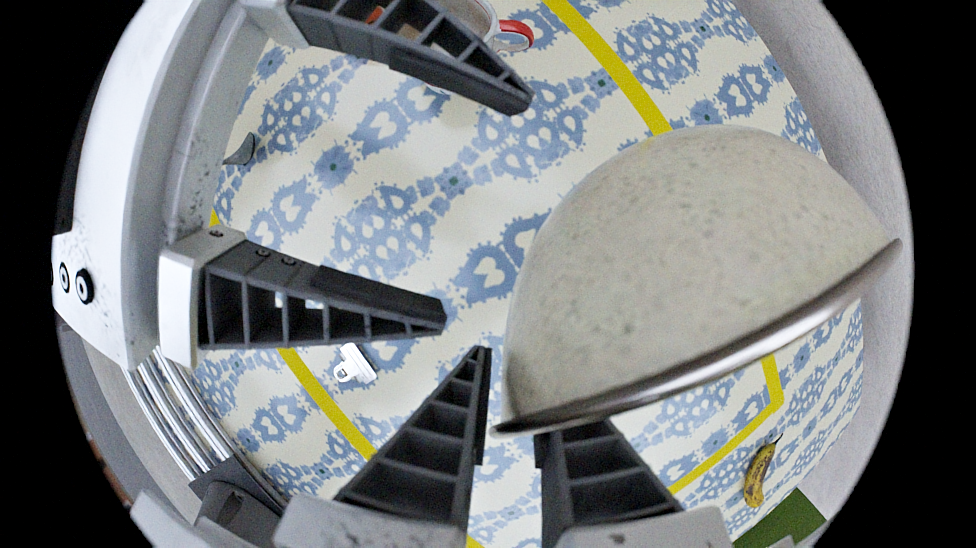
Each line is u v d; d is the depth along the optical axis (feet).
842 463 1.794
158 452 4.536
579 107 1.078
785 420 1.190
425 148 1.120
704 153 0.191
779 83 0.991
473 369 0.279
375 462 0.168
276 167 1.149
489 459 1.256
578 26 1.034
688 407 1.196
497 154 1.113
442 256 1.163
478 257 1.158
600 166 0.286
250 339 0.204
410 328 0.245
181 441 1.391
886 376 1.035
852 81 0.676
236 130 1.136
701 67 1.022
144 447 4.612
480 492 1.282
